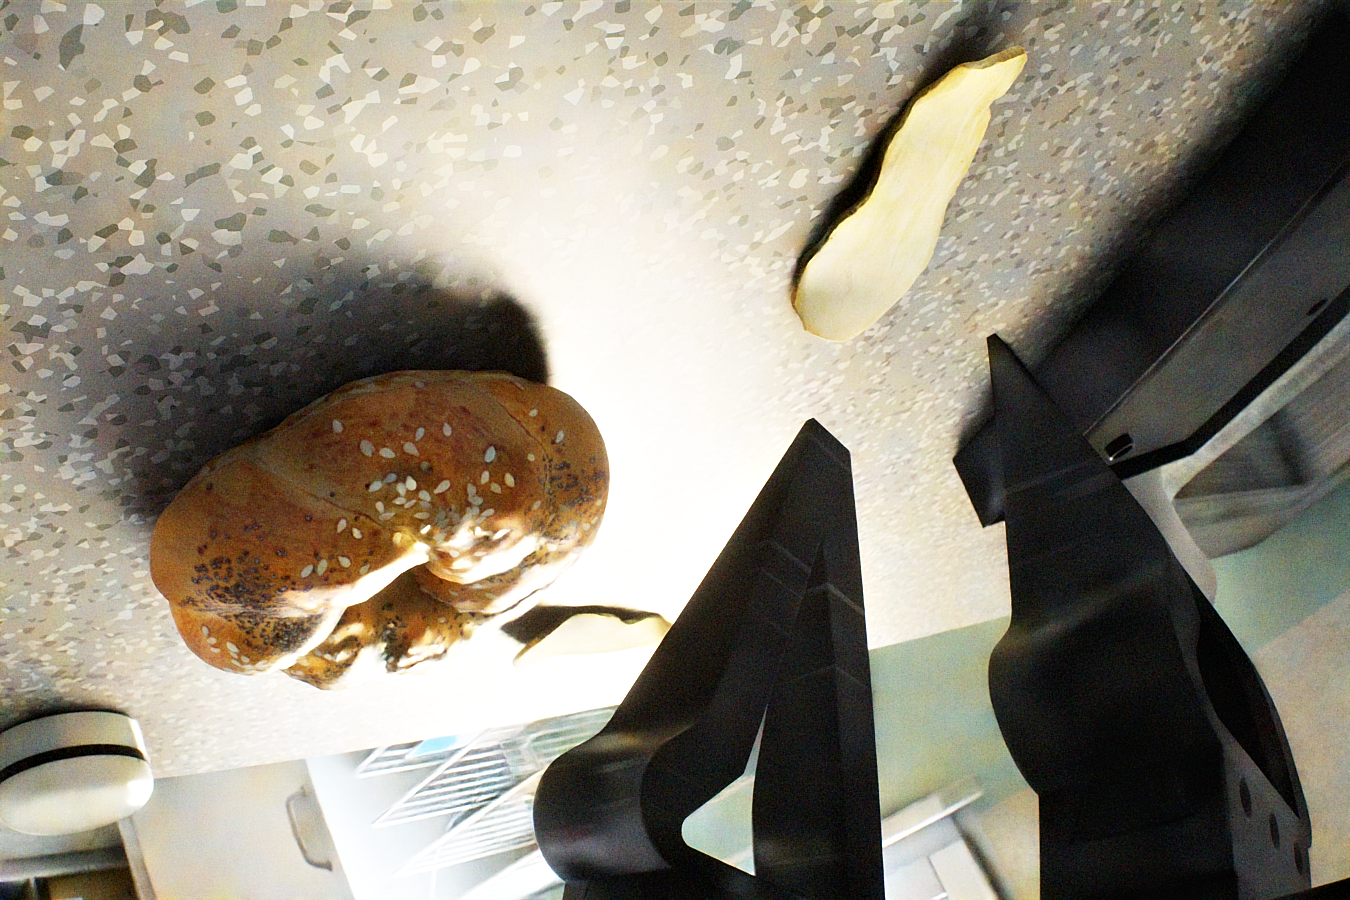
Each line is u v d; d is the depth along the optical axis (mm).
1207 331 275
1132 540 111
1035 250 248
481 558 190
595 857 133
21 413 149
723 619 153
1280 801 105
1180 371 295
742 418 259
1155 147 229
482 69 136
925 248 217
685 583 345
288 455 172
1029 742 99
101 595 203
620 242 181
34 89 106
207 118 122
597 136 156
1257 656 1117
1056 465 128
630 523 284
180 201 131
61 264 130
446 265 167
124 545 192
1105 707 94
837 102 172
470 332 185
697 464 270
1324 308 314
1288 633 1092
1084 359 293
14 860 3099
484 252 168
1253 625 1122
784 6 148
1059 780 99
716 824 1673
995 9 166
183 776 2283
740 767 142
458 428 176
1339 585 1053
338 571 175
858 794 158
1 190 115
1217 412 378
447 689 339
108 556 193
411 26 125
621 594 328
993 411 331
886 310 225
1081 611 103
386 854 1751
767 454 284
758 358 236
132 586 206
